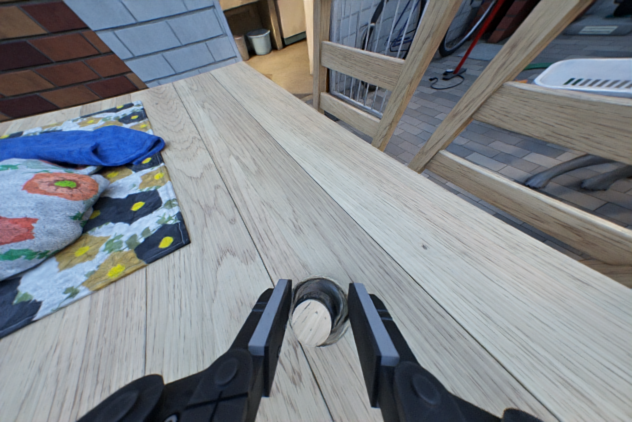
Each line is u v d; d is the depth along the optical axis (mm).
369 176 215
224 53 1164
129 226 213
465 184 334
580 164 770
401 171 212
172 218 212
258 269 166
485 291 135
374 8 1411
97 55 967
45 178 204
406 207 183
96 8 875
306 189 217
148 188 250
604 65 1003
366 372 53
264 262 169
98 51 957
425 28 274
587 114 206
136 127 360
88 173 256
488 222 163
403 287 142
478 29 1932
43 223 185
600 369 110
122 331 153
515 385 109
